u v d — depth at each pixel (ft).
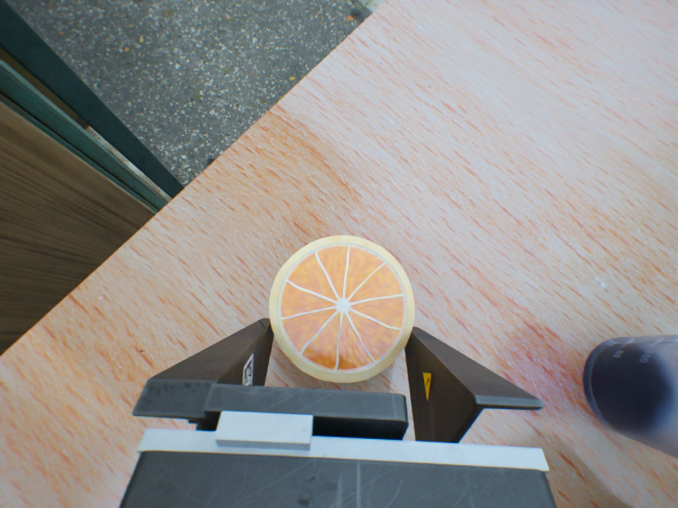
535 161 0.809
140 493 0.261
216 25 3.769
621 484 0.677
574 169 0.809
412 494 0.270
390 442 0.298
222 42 3.731
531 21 0.887
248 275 0.722
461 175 0.792
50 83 1.148
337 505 0.262
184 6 3.795
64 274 1.524
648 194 0.806
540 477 0.285
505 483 0.279
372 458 0.288
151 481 0.267
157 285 0.709
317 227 0.751
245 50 3.725
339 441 0.296
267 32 3.784
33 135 1.030
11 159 1.027
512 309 0.736
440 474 0.281
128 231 1.667
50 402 0.656
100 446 0.646
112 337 0.685
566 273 0.758
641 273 0.766
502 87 0.844
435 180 0.787
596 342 0.730
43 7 3.702
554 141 0.822
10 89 1.076
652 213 0.796
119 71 3.600
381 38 0.855
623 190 0.805
